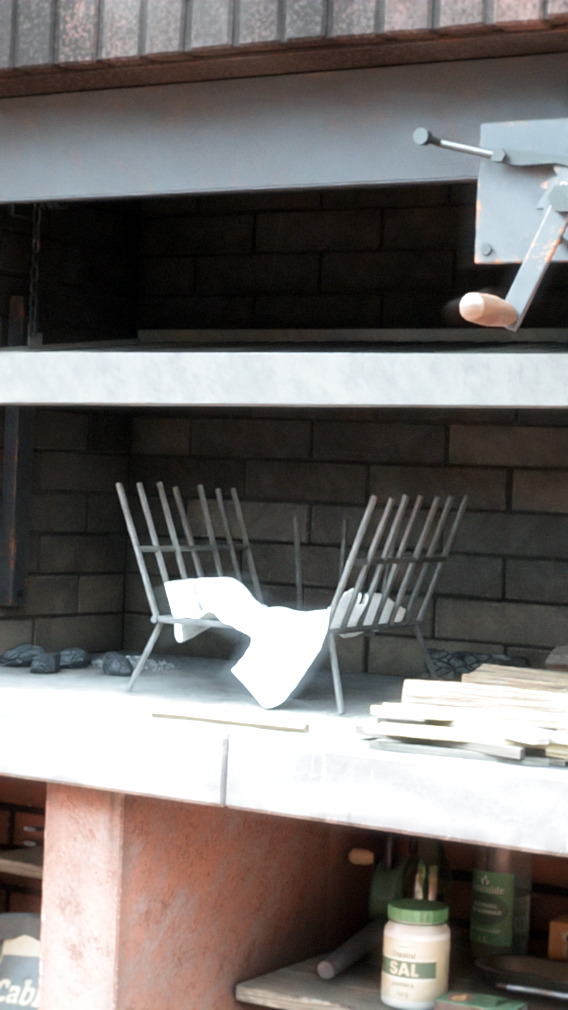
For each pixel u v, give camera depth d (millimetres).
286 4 2274
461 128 2300
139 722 2392
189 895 2583
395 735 2270
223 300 3227
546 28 2130
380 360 2334
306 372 2386
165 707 2451
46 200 2624
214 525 3229
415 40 2214
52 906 2502
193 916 2593
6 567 3028
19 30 2470
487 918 2822
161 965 2534
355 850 2924
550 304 2927
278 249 3173
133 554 3311
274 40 2277
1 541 3034
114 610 3299
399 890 2843
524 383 2239
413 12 2180
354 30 2222
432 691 2399
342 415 3108
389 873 2855
